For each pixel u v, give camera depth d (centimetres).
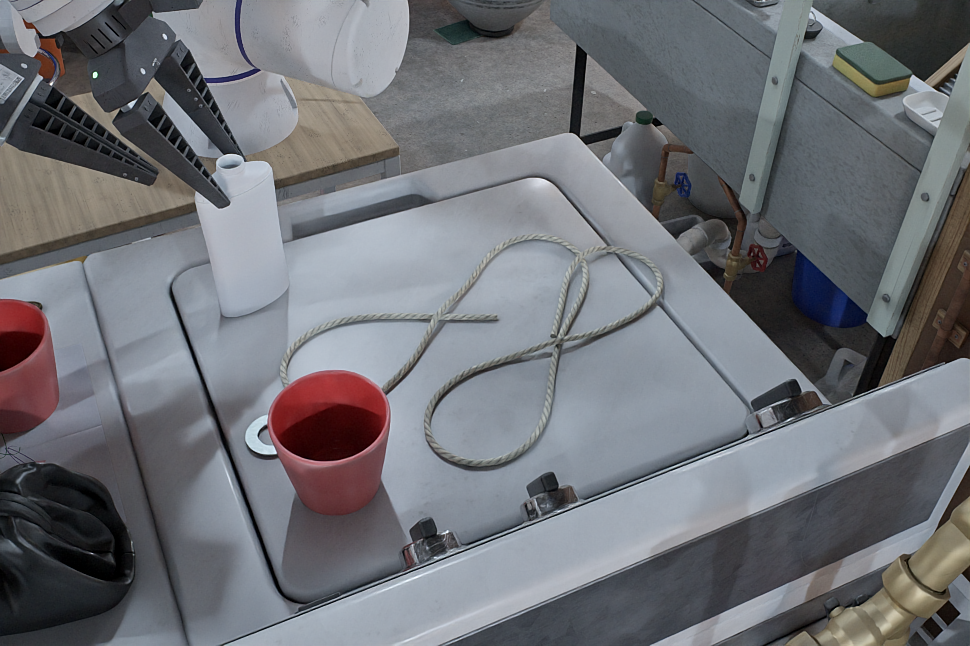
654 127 256.0
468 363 105.5
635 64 215.9
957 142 140.3
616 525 70.6
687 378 104.4
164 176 143.3
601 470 95.7
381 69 134.3
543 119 309.4
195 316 110.3
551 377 103.3
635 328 109.7
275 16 128.4
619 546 69.4
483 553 68.8
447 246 119.4
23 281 115.2
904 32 206.5
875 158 158.7
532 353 106.7
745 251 243.2
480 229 121.8
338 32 125.6
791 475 74.0
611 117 310.8
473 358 106.1
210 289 113.4
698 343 109.2
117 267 116.5
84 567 84.2
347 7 125.2
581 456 96.8
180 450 97.2
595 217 124.5
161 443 97.8
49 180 142.3
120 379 104.0
